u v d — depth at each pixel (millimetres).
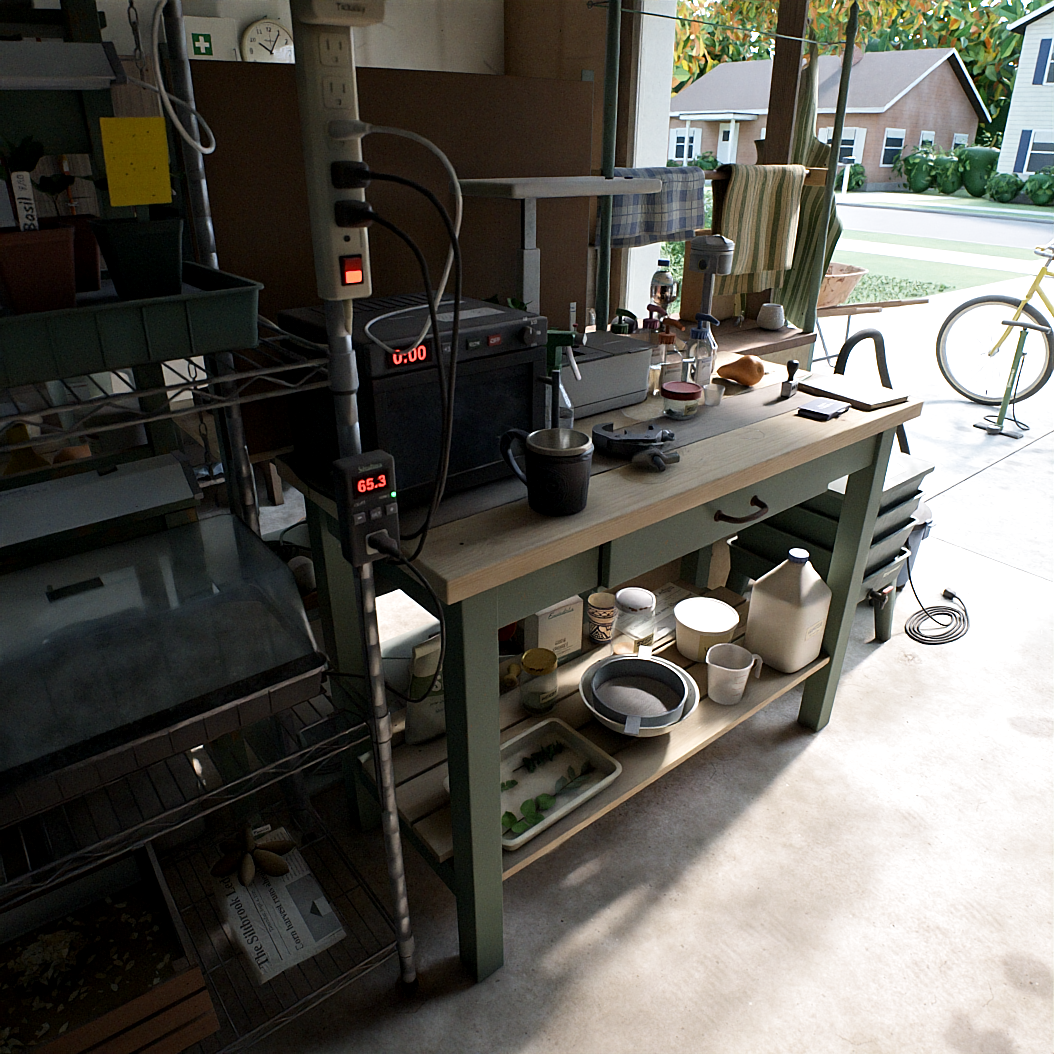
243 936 1283
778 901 1521
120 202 756
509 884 1563
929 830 1675
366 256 785
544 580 1106
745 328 2328
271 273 1227
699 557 2133
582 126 1500
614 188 1322
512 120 1400
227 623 1193
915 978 1365
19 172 688
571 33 3414
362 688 1531
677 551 1260
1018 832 1663
